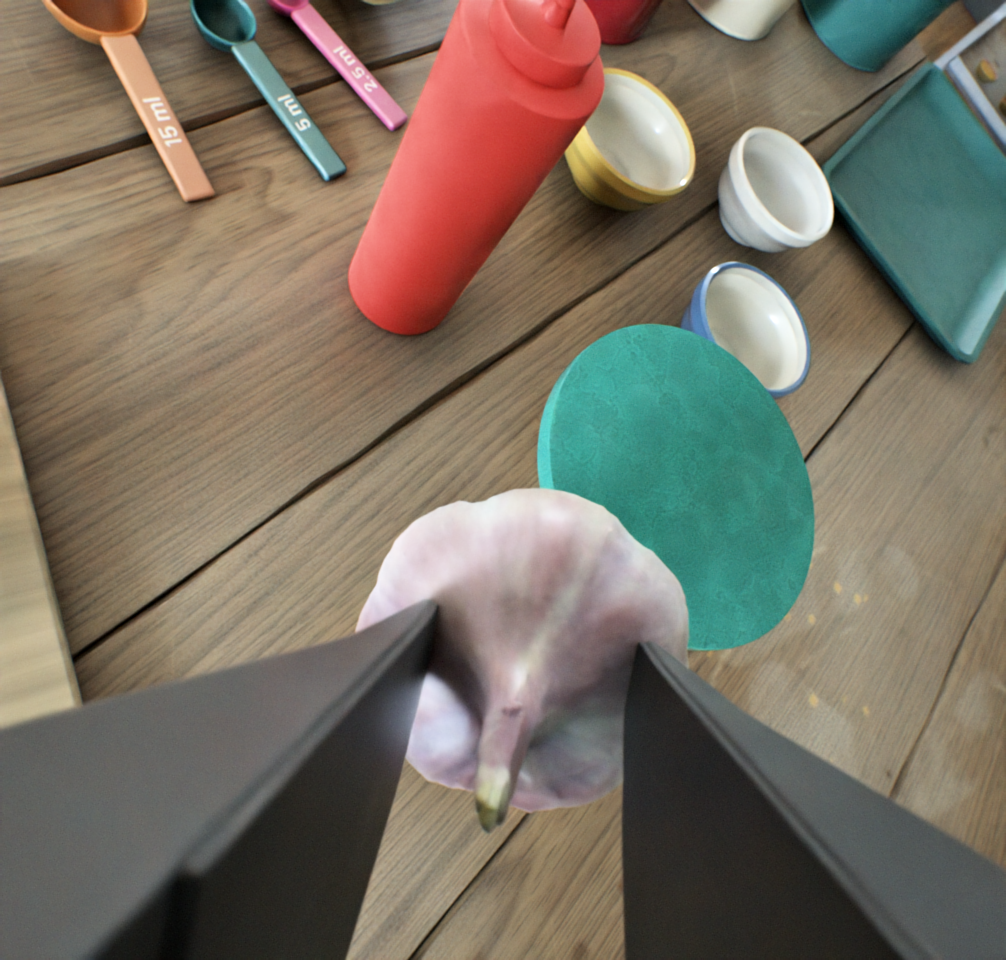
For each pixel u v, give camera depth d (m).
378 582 0.117
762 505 0.214
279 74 0.348
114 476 0.275
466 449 0.350
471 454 0.350
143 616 0.266
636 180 0.447
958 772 0.448
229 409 0.302
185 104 0.332
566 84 0.219
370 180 0.369
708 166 0.507
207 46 0.347
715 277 0.417
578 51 0.214
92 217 0.298
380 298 0.325
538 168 0.243
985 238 0.671
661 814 0.076
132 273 0.299
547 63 0.209
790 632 0.416
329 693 0.057
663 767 0.079
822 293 0.527
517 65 0.212
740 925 0.055
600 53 0.486
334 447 0.319
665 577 0.112
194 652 0.270
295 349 0.323
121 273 0.297
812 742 0.400
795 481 0.224
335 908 0.065
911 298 0.553
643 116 0.440
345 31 0.389
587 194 0.438
